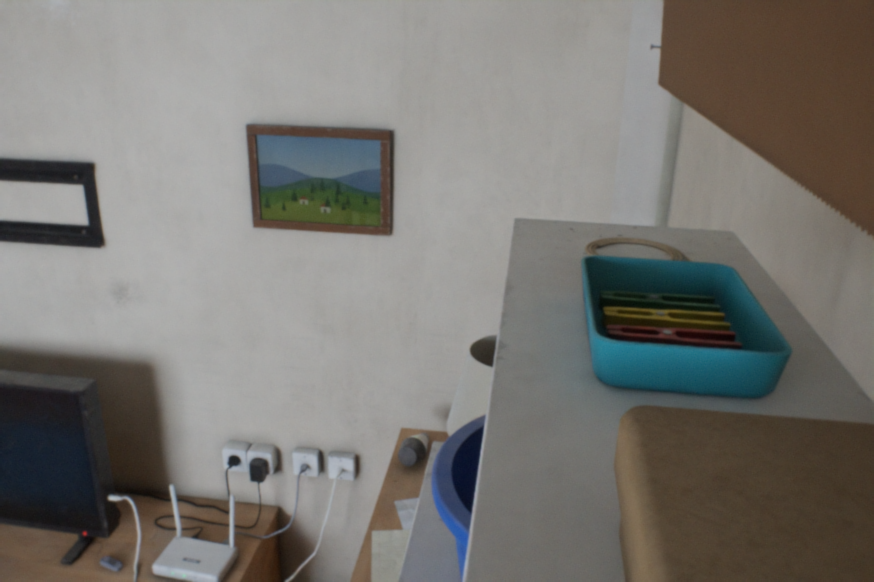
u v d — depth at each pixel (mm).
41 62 1754
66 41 1727
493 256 1773
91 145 1812
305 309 1891
